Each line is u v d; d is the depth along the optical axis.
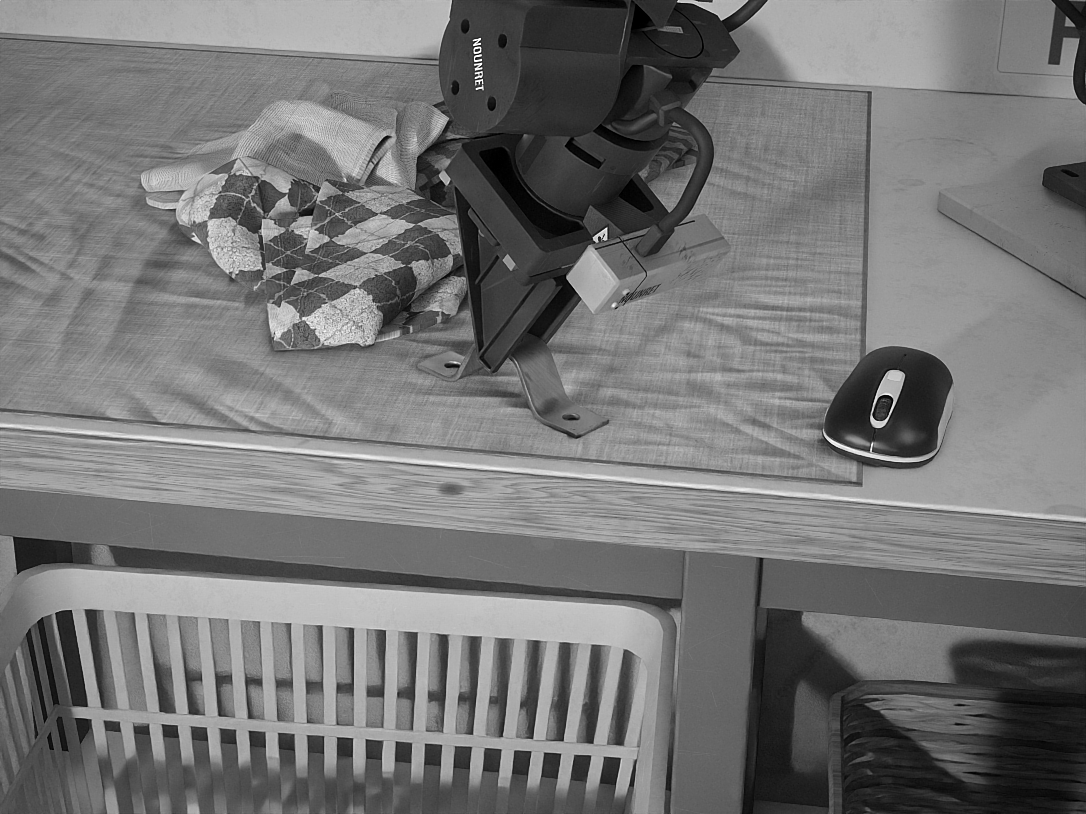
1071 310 1.217
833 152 1.463
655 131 0.976
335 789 1.766
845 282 1.246
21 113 1.509
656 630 1.661
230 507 1.055
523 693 1.932
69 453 1.055
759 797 1.943
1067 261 1.244
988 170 1.438
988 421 1.082
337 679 1.958
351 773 1.918
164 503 1.118
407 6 1.636
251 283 1.205
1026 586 1.060
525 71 0.898
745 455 1.039
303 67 1.625
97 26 1.684
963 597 1.068
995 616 1.070
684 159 1.431
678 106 0.948
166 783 1.780
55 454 1.056
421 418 1.071
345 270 1.176
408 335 1.165
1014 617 1.069
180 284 1.226
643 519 1.021
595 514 1.024
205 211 1.237
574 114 0.928
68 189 1.368
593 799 1.745
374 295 1.147
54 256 1.262
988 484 1.019
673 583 1.091
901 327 1.191
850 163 1.442
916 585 1.069
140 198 1.355
